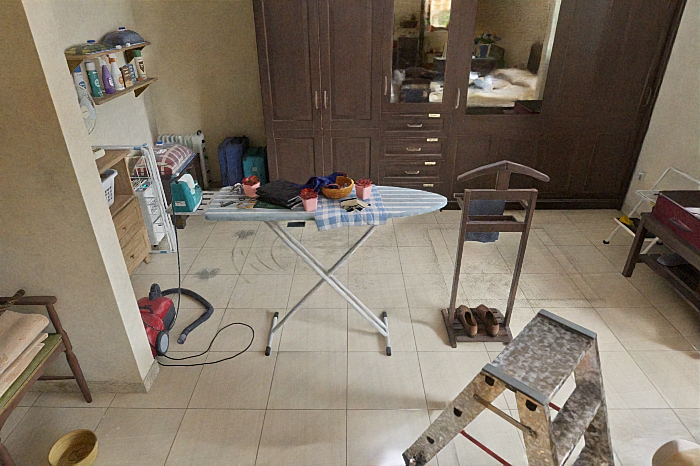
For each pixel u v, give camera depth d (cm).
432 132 377.8
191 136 434.3
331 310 285.7
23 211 178.2
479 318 268.6
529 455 135.2
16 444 200.8
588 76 357.7
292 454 195.5
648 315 276.1
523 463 189.9
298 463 191.6
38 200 175.7
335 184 213.5
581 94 364.7
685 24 328.9
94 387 225.3
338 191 214.3
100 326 206.8
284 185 223.5
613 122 375.2
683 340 255.6
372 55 349.0
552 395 129.9
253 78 420.1
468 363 242.7
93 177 181.9
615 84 360.3
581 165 394.1
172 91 427.0
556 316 158.3
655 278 312.0
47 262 190.0
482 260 336.9
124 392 226.6
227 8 391.6
